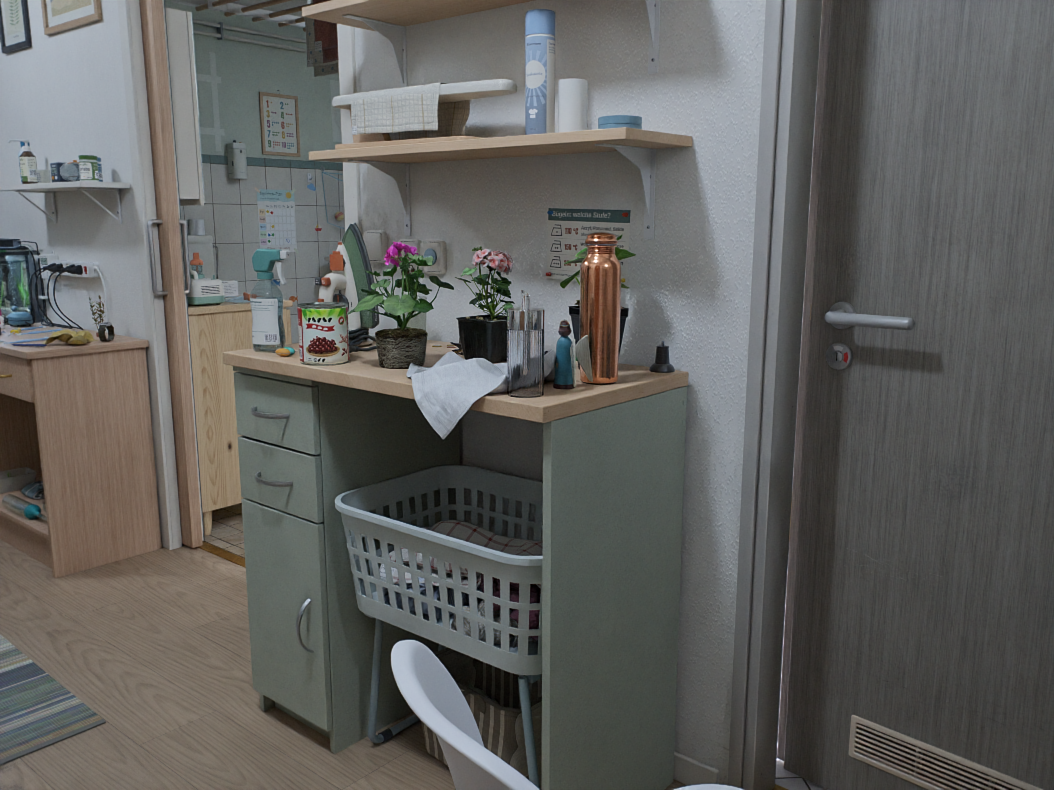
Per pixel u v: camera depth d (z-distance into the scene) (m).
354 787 1.899
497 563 1.579
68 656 2.470
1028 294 1.489
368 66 2.231
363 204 2.319
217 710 2.197
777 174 1.591
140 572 3.056
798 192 1.626
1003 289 1.514
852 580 1.777
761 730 1.808
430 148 1.828
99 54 3.083
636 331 1.833
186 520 3.256
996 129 1.489
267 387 1.946
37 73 3.406
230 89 5.845
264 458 1.994
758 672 1.765
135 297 3.174
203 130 5.740
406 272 1.713
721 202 1.670
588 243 1.570
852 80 1.643
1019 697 1.588
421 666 0.772
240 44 5.859
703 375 1.748
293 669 2.044
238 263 6.045
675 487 1.769
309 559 1.939
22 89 3.509
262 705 2.192
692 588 1.837
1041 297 1.477
